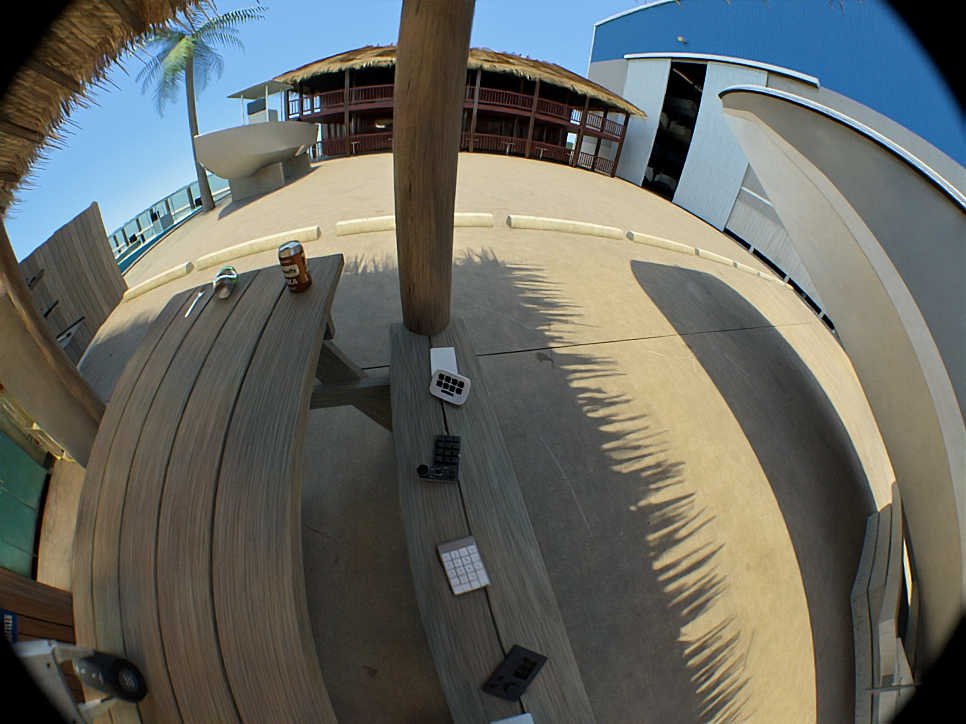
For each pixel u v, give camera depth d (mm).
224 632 114
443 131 489
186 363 380
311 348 452
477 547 507
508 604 422
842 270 584
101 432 185
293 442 326
